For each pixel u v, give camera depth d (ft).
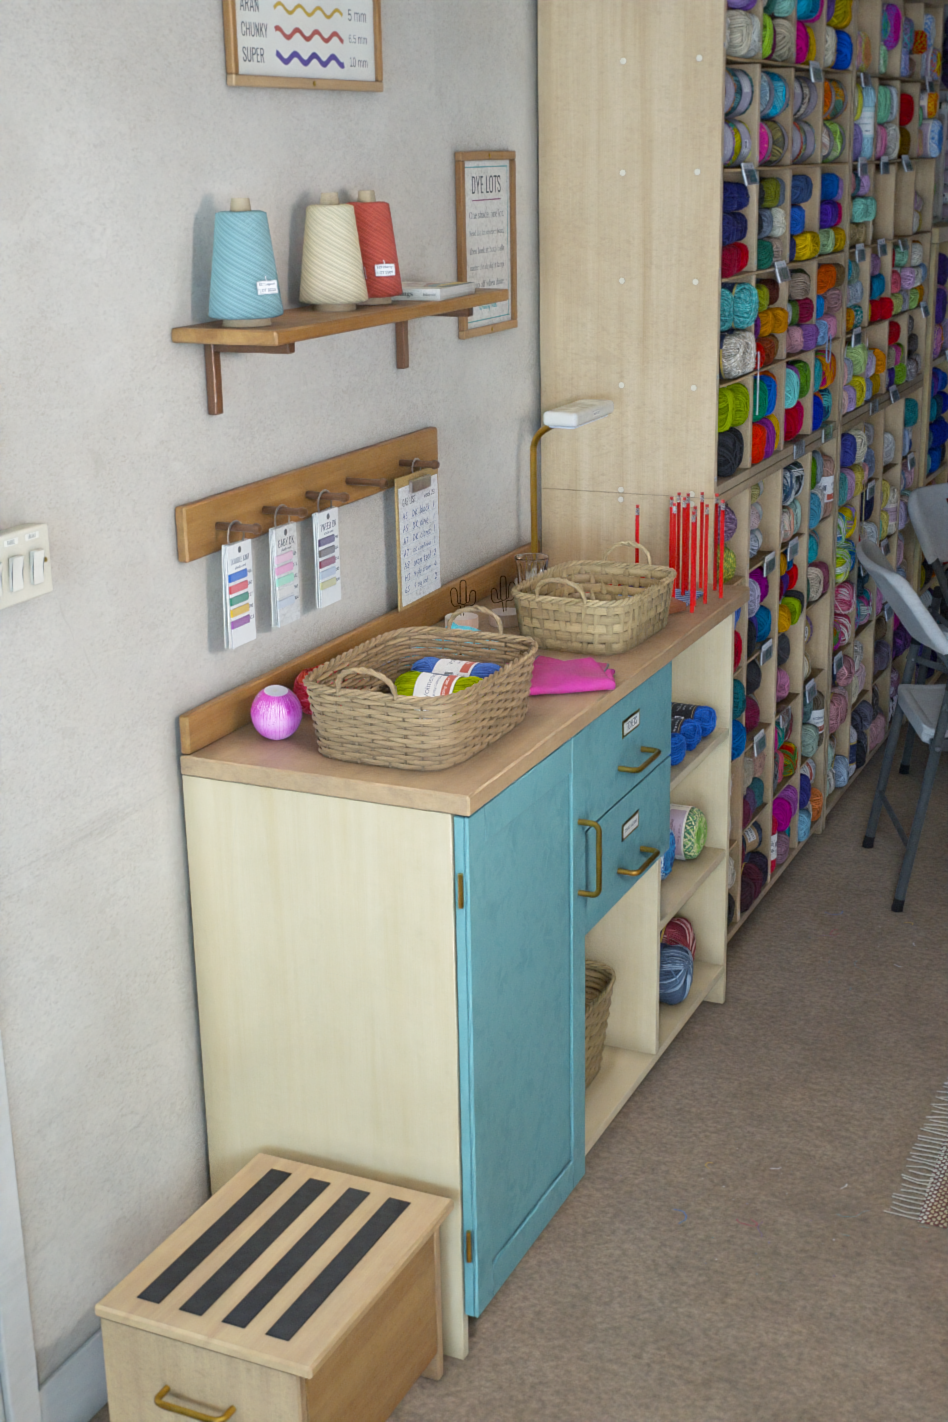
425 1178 8.648
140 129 7.813
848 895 14.254
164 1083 8.810
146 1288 7.814
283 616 9.007
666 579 10.474
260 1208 8.403
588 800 9.418
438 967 8.276
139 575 8.163
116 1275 8.610
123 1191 8.586
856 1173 10.406
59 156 7.343
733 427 12.281
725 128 11.281
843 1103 11.167
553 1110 9.464
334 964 8.523
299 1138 8.911
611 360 11.753
